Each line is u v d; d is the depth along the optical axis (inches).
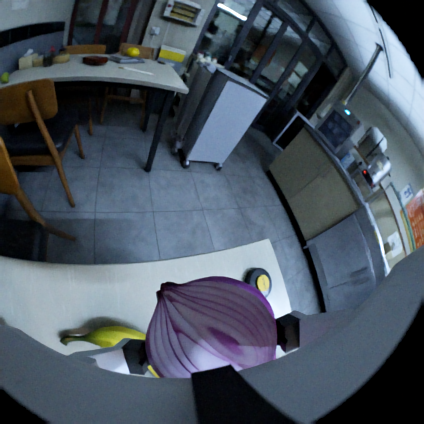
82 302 5.90
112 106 67.54
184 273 8.77
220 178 61.04
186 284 2.89
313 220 50.38
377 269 19.83
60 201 34.91
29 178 33.96
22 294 4.47
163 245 38.69
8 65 13.67
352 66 46.44
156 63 38.29
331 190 43.19
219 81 34.98
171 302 2.84
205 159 57.19
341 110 37.59
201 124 44.78
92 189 40.48
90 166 44.40
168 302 2.83
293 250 52.50
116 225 37.44
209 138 48.70
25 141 21.11
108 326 5.25
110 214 38.48
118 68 26.64
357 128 32.45
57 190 36.12
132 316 6.42
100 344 4.29
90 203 38.05
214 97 37.78
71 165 42.08
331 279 36.82
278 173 68.38
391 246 16.96
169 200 47.23
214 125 44.52
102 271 7.29
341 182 39.00
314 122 110.73
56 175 38.31
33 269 5.61
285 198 66.76
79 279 6.55
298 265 48.82
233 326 2.16
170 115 78.10
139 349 2.01
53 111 18.04
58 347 3.73
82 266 7.01
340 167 38.66
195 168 59.41
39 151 22.96
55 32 25.39
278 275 10.59
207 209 50.02
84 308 5.76
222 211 51.63
